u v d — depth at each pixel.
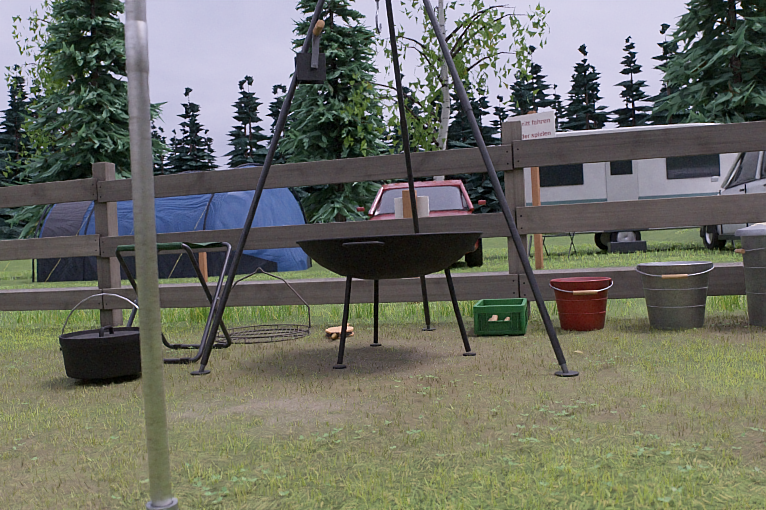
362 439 1.249
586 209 2.878
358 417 1.414
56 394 1.794
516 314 2.508
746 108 17.364
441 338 2.541
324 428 1.339
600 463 1.041
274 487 1.012
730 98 16.217
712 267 2.442
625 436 1.174
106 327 1.989
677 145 2.772
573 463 1.050
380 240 1.890
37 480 1.080
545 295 2.933
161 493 0.757
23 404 1.679
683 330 2.403
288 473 1.074
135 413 1.537
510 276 2.972
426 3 2.017
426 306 2.761
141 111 0.752
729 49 15.933
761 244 2.339
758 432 1.142
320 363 2.114
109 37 18.732
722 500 0.862
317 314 3.677
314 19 2.115
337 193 23.905
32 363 2.373
